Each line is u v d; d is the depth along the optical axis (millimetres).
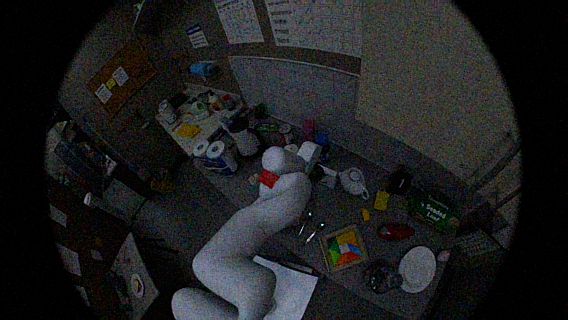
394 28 147
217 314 197
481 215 412
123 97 1212
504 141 92
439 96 173
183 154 2360
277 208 326
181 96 1658
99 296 480
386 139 664
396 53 179
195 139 1217
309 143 557
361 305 1085
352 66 518
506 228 180
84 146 2495
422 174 629
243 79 1015
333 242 656
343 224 712
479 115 124
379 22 154
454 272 849
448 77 138
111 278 680
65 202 697
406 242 593
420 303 411
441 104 179
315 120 910
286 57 676
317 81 680
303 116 951
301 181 384
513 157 79
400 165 706
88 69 624
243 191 896
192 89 1774
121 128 1356
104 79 881
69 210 725
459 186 474
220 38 789
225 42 801
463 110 148
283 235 738
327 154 847
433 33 107
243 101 1281
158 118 1636
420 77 179
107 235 1253
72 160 1817
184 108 1558
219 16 623
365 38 194
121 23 646
